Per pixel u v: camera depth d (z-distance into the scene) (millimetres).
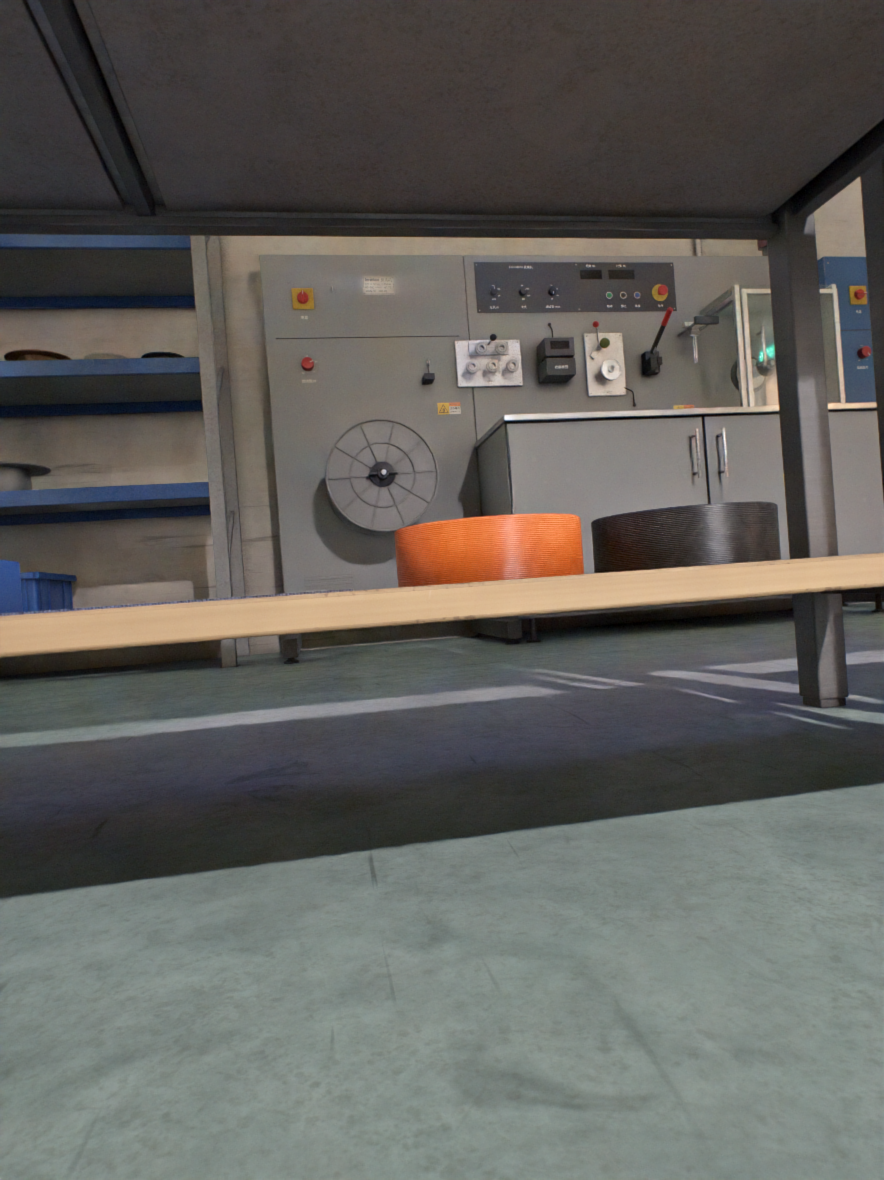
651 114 770
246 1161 263
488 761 839
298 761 911
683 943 395
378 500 2611
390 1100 289
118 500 2325
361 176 844
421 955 403
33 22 595
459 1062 310
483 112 746
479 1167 253
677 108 763
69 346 2791
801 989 344
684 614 3194
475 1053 315
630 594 328
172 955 424
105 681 2195
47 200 846
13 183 809
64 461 2785
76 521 2749
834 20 655
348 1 595
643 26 645
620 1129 265
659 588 330
